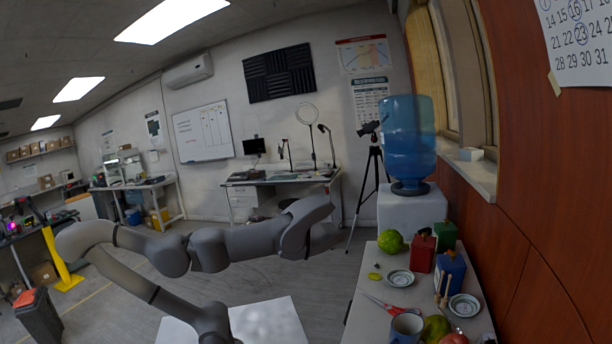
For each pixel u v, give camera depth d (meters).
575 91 0.144
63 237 0.369
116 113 4.487
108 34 1.879
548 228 0.257
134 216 4.300
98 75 2.918
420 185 1.086
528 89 0.292
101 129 4.914
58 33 1.423
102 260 0.415
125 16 1.673
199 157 3.743
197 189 3.973
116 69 2.952
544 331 0.196
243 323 0.624
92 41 1.877
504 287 0.416
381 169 2.653
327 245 0.448
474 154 0.892
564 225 0.204
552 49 0.170
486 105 0.918
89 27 1.593
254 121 3.187
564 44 0.133
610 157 0.085
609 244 0.082
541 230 0.282
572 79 0.141
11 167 4.043
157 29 2.149
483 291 0.554
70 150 5.658
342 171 2.868
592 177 0.130
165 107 3.811
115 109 4.473
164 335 0.592
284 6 2.205
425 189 0.994
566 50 0.133
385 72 2.324
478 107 0.947
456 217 0.973
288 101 2.912
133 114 4.234
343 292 1.852
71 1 1.105
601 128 0.098
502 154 0.473
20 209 2.105
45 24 1.189
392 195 1.072
